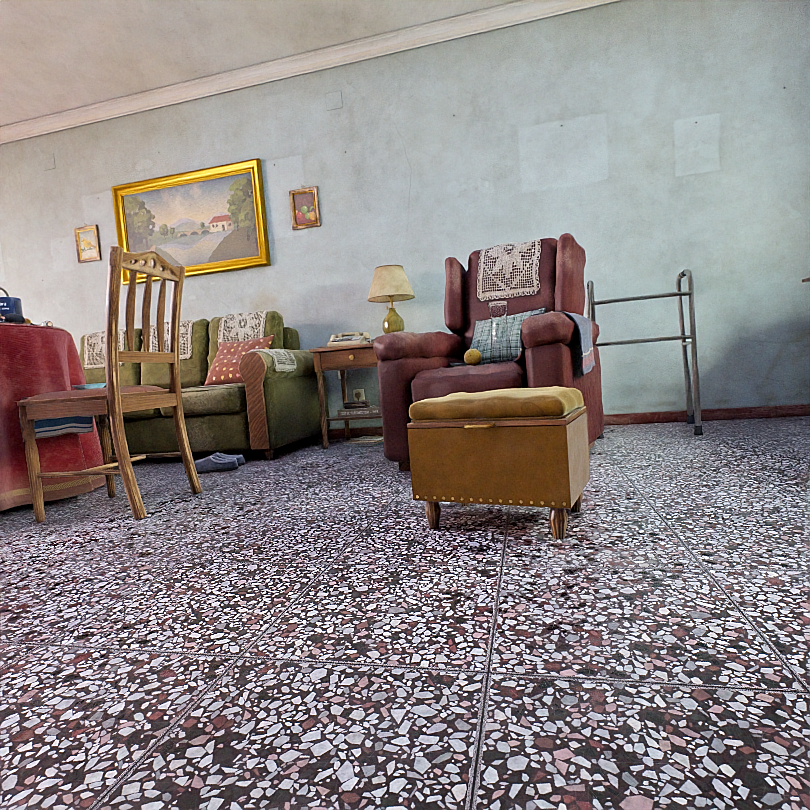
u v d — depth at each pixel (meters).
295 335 3.589
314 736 0.644
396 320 3.286
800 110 2.902
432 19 3.228
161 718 0.703
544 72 3.196
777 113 2.929
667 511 1.431
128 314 1.845
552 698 0.680
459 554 1.228
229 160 3.736
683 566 1.061
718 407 3.124
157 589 1.159
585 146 3.176
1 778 0.614
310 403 3.339
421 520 1.530
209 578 1.201
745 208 3.004
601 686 0.697
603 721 0.630
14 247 4.245
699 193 3.053
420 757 0.595
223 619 0.985
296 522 1.614
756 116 2.954
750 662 0.724
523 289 2.571
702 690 0.673
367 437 3.396
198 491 2.142
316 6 3.036
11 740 0.682
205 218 3.807
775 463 1.895
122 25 3.066
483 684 0.722
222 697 0.739
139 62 3.423
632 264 3.170
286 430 2.995
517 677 0.732
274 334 3.364
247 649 0.867
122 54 3.328
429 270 3.464
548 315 1.890
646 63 3.062
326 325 3.667
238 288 3.803
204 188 3.789
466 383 2.046
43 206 4.145
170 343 2.109
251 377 2.839
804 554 1.073
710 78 2.992
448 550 1.261
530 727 0.630
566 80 3.171
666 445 2.425
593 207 3.194
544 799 0.525
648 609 0.895
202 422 2.971
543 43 3.184
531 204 3.278
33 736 0.686
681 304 2.934
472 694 0.702
